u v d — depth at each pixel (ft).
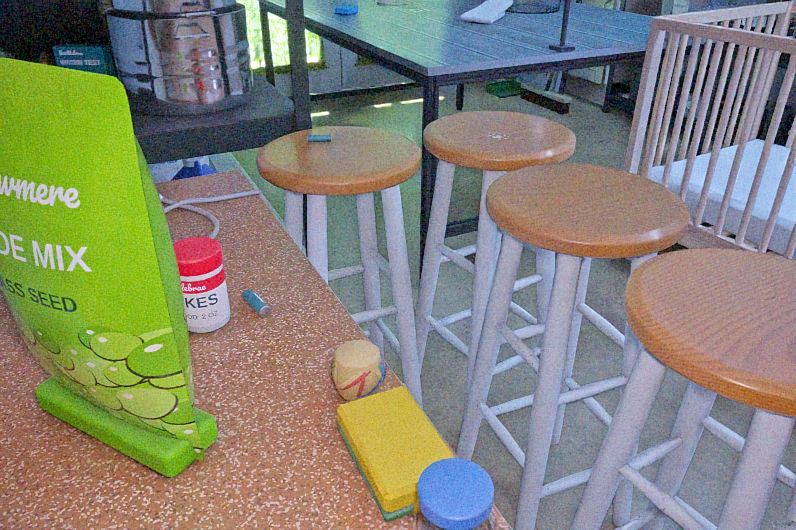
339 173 3.719
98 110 1.279
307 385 2.067
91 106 1.284
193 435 1.718
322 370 2.134
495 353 4.134
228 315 2.374
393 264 4.295
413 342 4.606
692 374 2.219
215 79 4.423
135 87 4.391
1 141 1.388
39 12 6.051
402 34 7.416
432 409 5.437
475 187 9.747
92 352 1.513
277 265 2.759
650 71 6.718
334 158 3.965
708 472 4.831
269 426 1.904
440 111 13.378
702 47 7.432
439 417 5.352
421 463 1.649
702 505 4.564
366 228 4.744
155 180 7.553
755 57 10.080
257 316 2.415
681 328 2.350
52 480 1.724
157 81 4.319
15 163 1.373
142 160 1.365
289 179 3.701
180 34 4.178
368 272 4.988
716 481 4.755
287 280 2.649
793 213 6.168
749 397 2.107
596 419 5.331
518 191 3.490
